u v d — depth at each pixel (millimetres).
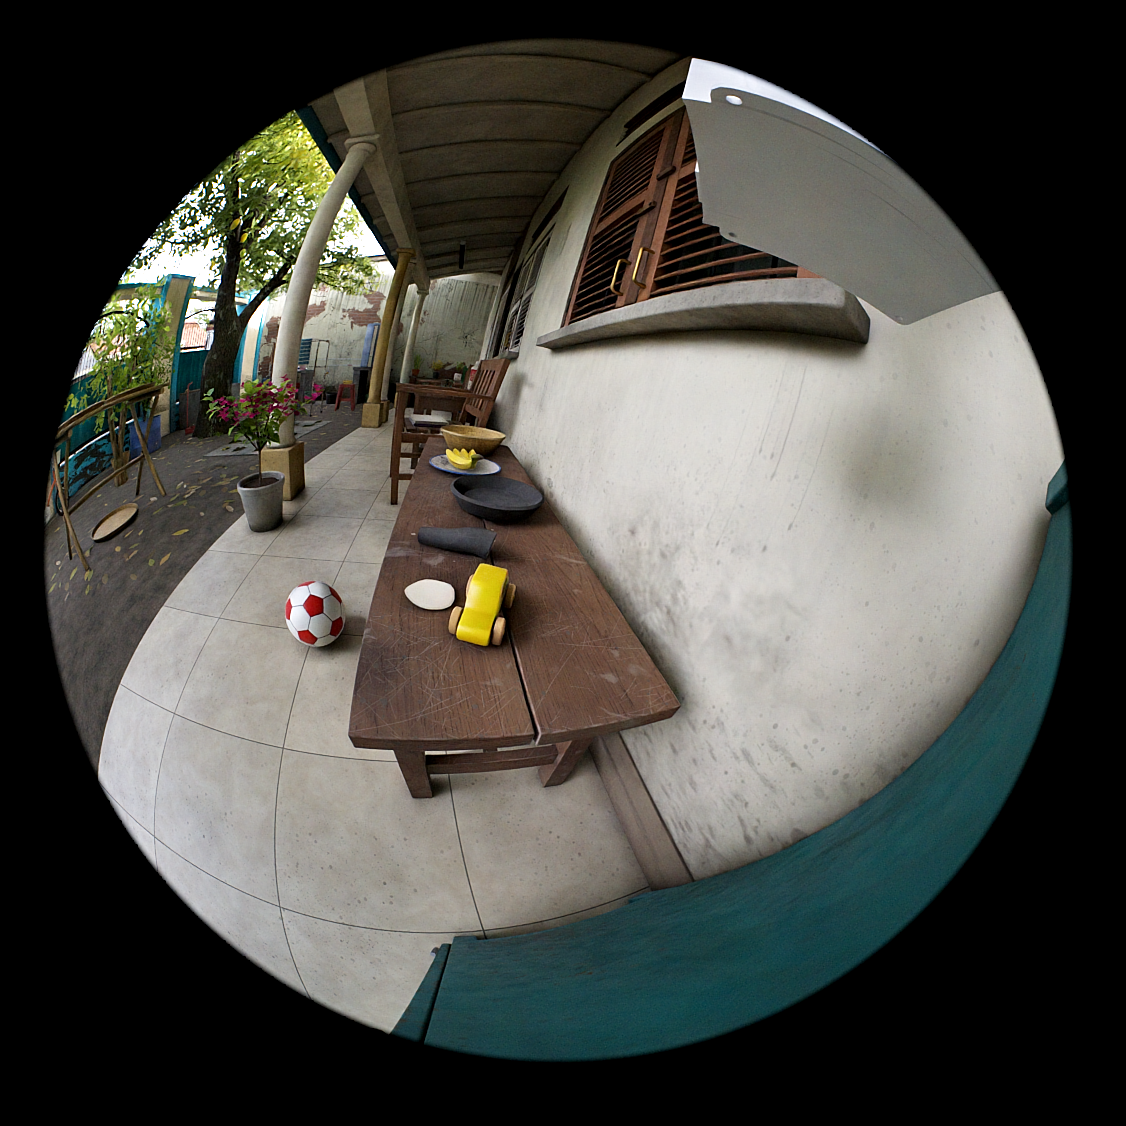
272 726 471
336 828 353
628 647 416
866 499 218
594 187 839
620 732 602
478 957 127
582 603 483
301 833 301
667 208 448
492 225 2638
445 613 391
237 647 586
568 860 437
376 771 506
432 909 276
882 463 197
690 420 477
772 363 315
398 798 471
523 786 581
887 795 101
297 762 434
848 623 232
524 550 585
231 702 449
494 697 301
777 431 324
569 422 975
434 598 405
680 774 422
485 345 4924
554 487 1065
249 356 3674
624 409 672
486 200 1906
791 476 309
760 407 345
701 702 416
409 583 423
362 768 498
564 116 635
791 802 231
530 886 371
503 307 3411
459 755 468
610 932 171
